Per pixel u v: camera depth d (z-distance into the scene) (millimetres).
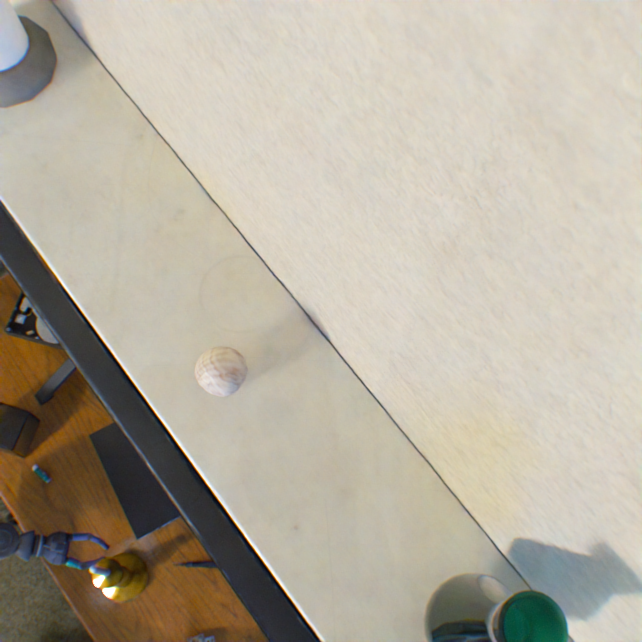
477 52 272
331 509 605
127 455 1533
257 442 620
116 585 1407
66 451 1539
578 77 239
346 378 643
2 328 1619
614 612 482
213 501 902
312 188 480
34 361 1598
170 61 564
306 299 638
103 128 711
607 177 255
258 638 1442
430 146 335
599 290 296
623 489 375
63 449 1540
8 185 686
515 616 586
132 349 641
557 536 485
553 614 589
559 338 341
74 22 735
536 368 376
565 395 368
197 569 1477
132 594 1442
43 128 708
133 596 1442
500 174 304
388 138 362
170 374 635
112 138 708
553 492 449
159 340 645
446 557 598
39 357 1602
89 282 659
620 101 231
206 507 898
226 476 609
